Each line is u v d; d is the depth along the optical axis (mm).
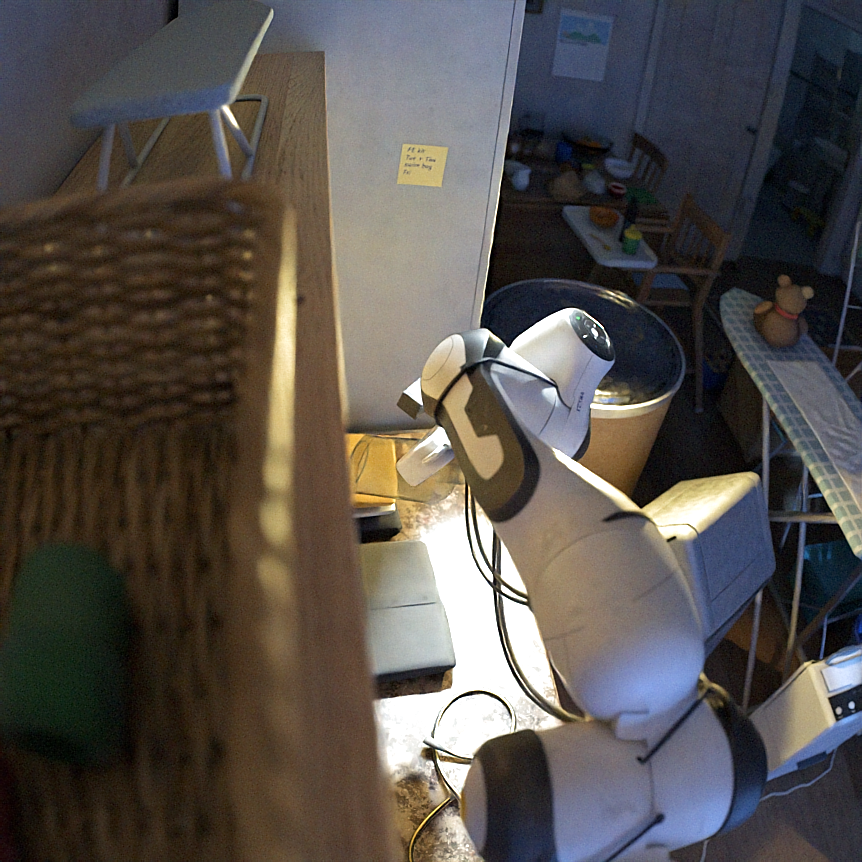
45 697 162
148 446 292
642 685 383
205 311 268
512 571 1256
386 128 1028
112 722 176
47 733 181
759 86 3287
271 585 119
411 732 1020
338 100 978
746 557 1542
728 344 3488
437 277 1255
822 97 4640
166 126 611
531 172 2979
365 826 194
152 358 277
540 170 3027
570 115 3403
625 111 3404
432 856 873
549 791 368
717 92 3325
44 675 166
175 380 287
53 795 175
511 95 1011
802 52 4698
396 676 1067
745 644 2192
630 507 490
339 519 282
